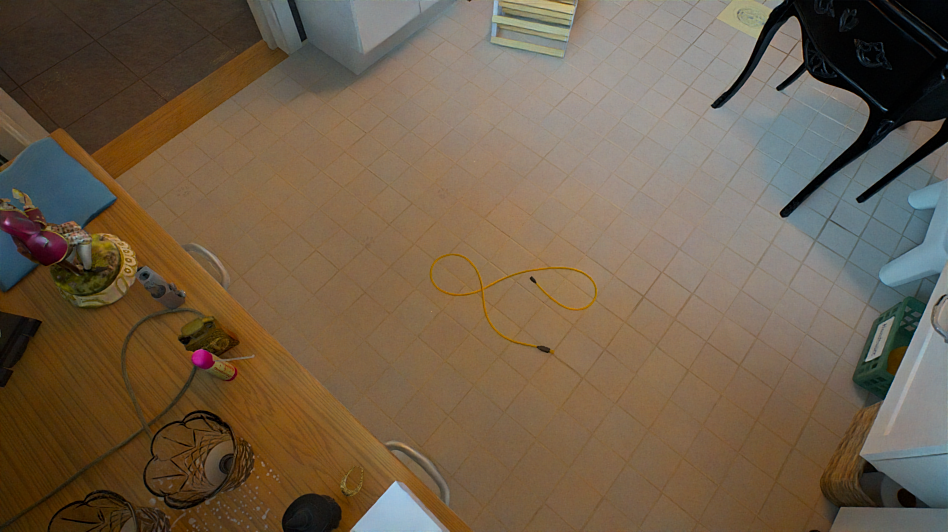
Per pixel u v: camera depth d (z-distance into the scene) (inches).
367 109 64.49
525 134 62.93
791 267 55.08
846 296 53.58
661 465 45.89
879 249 56.23
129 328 20.54
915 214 58.37
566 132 63.17
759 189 59.67
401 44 69.87
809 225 57.51
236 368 19.86
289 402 19.30
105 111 64.02
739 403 48.44
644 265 54.99
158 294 19.77
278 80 66.63
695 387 49.10
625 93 66.25
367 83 66.51
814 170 61.04
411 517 15.42
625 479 45.33
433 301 52.84
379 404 48.08
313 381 19.68
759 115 64.88
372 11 58.58
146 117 63.55
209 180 59.37
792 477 45.49
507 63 68.43
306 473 18.18
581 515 43.99
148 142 61.56
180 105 64.28
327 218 57.20
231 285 53.38
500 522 43.71
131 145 61.34
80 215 22.70
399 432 46.95
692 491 44.92
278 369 19.86
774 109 65.39
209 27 71.14
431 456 46.05
